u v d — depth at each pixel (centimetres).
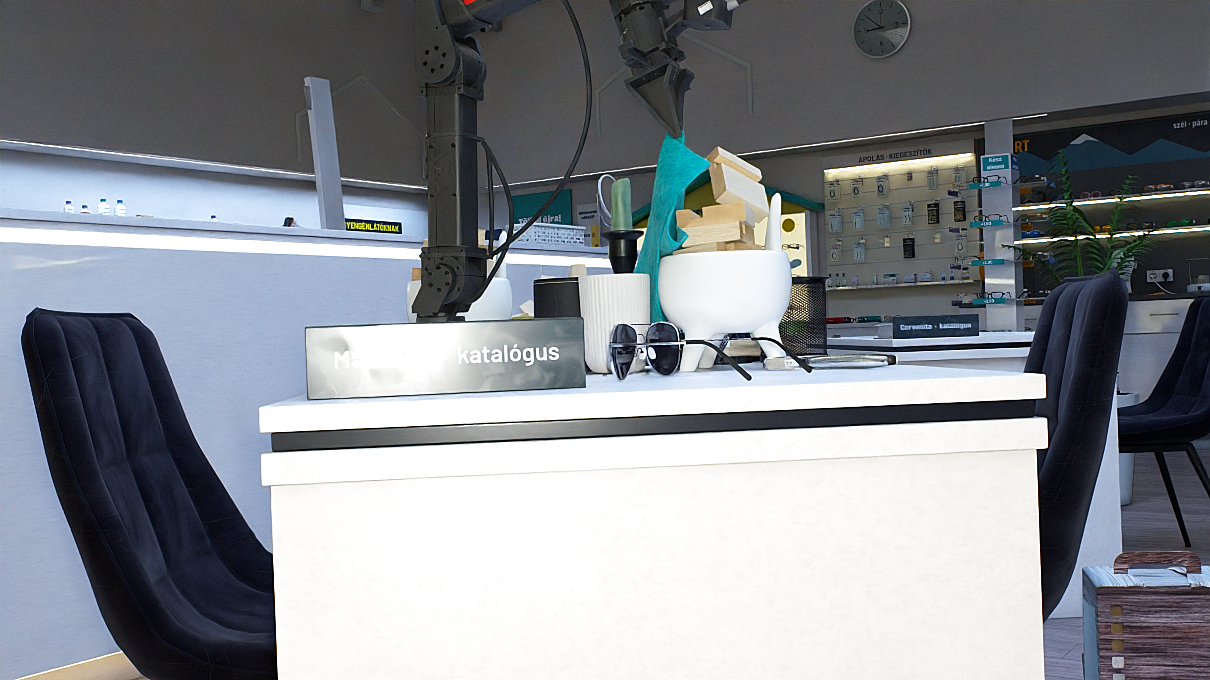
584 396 90.2
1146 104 726.9
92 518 125.6
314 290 334.0
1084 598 232.8
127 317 161.0
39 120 713.3
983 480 94.3
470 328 97.9
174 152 789.5
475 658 90.6
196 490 162.7
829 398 91.9
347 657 89.7
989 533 94.3
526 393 93.6
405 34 971.5
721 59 868.8
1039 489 129.4
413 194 1027.1
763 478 92.7
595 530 91.4
